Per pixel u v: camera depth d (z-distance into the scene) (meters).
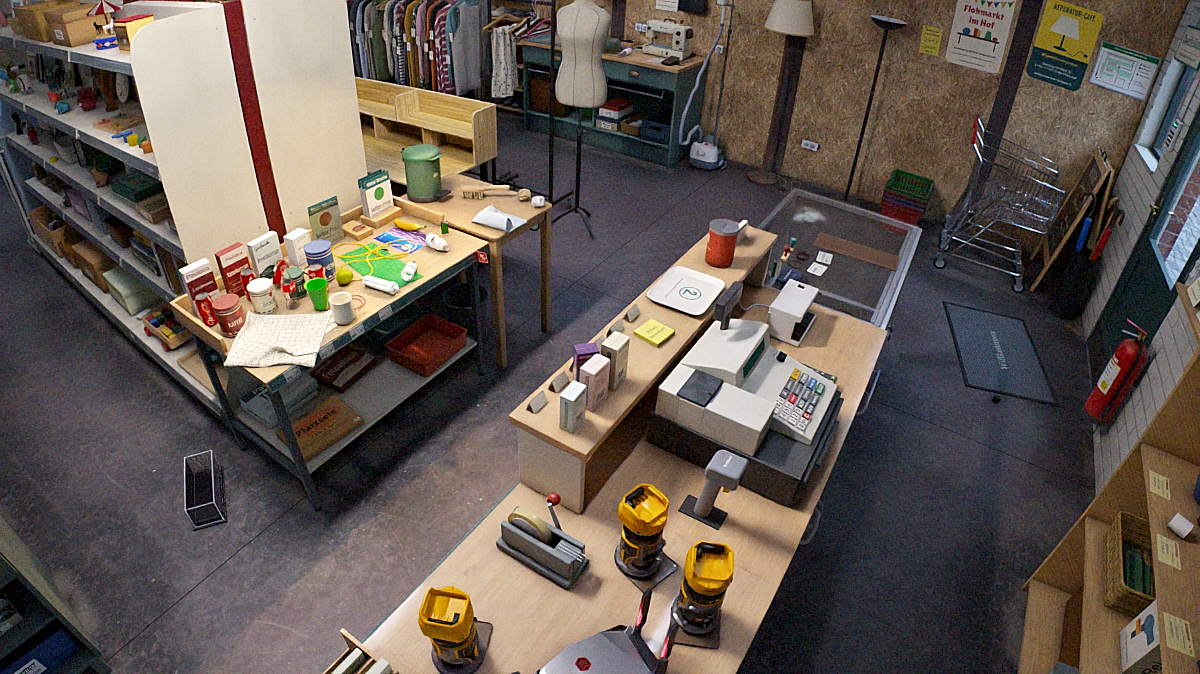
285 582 2.155
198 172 2.118
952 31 4.158
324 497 2.488
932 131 4.618
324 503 2.464
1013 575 2.302
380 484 2.568
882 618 2.168
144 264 2.759
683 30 4.978
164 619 1.955
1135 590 1.539
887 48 4.488
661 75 4.987
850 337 2.014
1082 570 2.041
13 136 3.362
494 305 2.971
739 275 1.876
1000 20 3.926
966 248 4.632
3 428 2.565
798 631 2.130
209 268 2.145
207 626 1.965
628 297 3.789
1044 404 3.178
